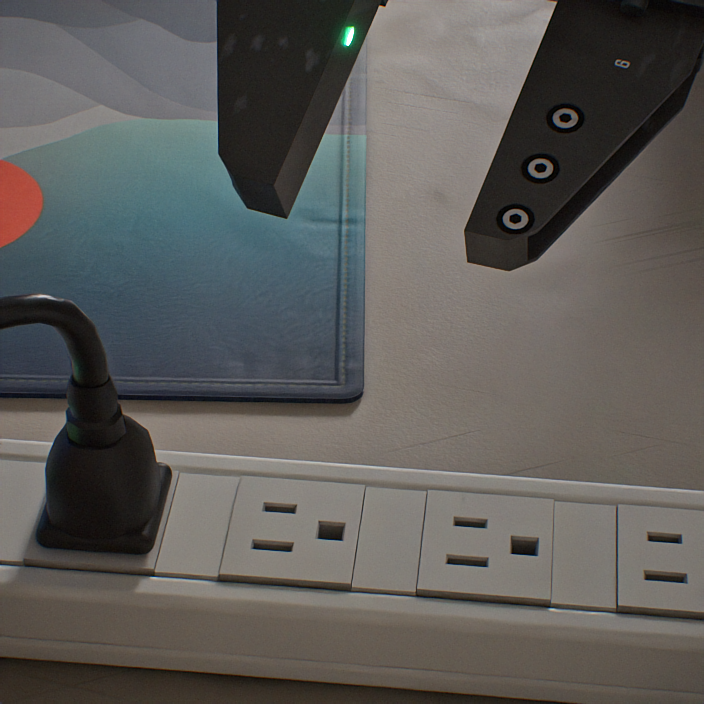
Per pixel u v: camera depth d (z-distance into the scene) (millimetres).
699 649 401
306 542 420
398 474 438
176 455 442
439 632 406
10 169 579
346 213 564
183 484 434
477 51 640
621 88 429
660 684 412
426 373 512
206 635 415
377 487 436
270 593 409
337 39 439
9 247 549
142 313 527
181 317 526
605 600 409
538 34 649
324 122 455
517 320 530
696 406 504
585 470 484
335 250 550
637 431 496
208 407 500
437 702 426
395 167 587
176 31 643
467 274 546
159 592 409
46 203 566
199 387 503
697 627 404
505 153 426
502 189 423
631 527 425
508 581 412
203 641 417
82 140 592
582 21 435
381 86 623
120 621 414
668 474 484
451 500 430
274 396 501
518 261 438
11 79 618
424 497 432
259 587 411
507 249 426
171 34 641
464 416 499
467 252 437
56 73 621
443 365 515
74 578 412
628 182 583
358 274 542
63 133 595
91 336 377
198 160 584
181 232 556
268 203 444
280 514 426
